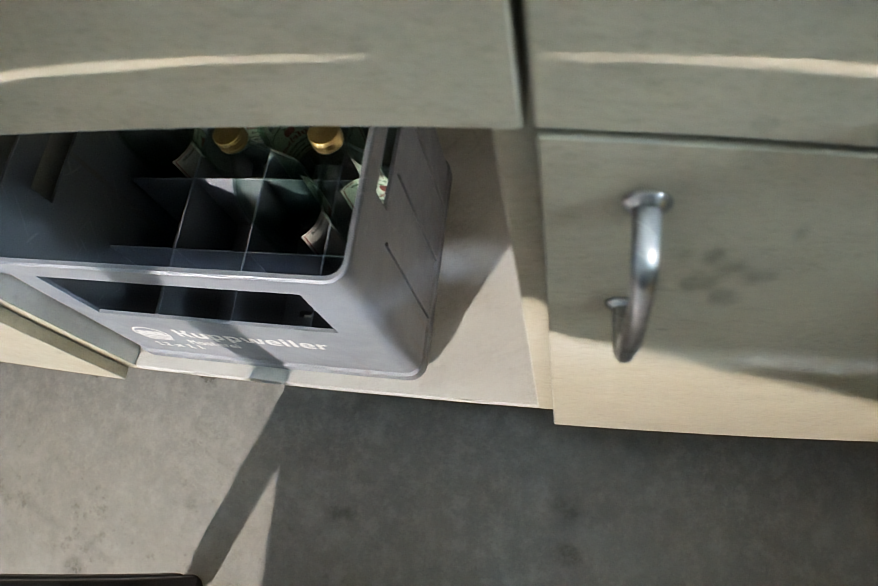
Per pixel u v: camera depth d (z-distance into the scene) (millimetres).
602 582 848
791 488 853
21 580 571
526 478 910
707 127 230
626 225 308
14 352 864
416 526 906
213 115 258
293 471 955
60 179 718
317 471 951
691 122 229
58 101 256
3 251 639
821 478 852
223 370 897
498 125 246
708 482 873
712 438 893
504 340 860
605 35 194
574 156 259
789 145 236
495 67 215
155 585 794
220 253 795
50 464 1008
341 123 256
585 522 878
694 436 898
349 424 969
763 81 202
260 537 927
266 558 915
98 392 1041
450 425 950
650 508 873
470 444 936
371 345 716
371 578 888
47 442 1022
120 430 1013
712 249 321
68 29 212
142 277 580
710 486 871
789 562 820
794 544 827
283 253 777
